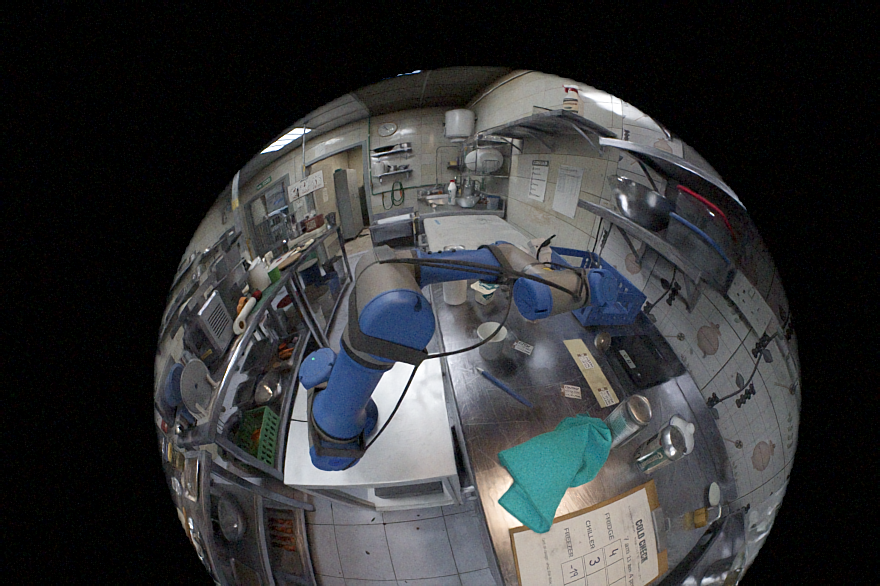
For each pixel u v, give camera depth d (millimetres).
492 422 404
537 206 985
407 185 2166
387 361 208
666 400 448
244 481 456
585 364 493
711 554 173
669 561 223
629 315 561
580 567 252
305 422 480
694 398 420
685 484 318
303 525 765
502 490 337
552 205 856
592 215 641
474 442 382
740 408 259
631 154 189
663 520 271
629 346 523
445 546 935
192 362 240
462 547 937
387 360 206
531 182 912
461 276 297
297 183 891
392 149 1526
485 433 392
